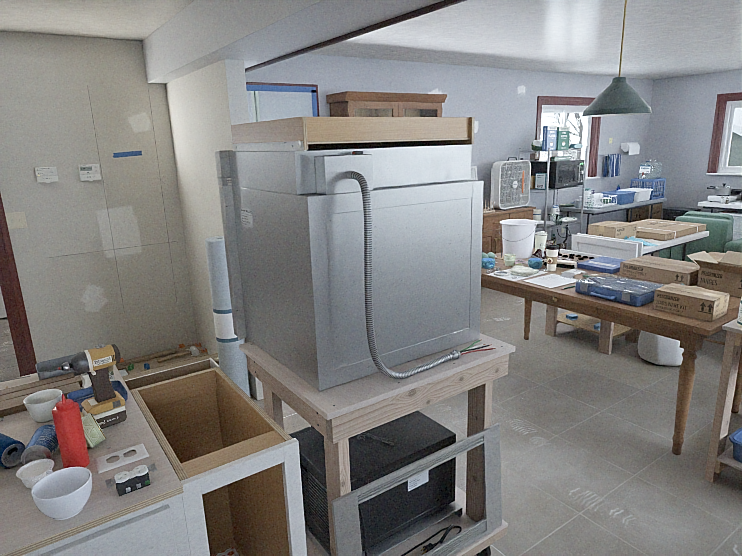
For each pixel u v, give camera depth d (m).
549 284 3.216
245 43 2.515
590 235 4.351
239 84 3.012
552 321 4.396
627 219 8.151
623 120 7.569
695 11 3.451
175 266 4.292
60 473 1.132
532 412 3.219
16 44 3.423
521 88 6.224
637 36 4.277
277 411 1.949
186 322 4.435
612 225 4.518
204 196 3.664
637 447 2.826
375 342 1.524
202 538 1.263
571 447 2.845
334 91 4.815
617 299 2.837
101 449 1.328
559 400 3.354
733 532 2.208
